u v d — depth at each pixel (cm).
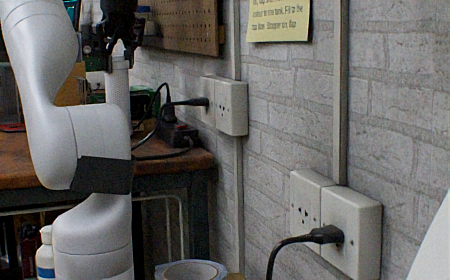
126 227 71.8
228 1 105.5
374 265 66.6
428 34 56.1
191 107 133.2
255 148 99.5
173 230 159.4
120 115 70.4
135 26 132.1
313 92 78.7
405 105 60.4
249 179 103.4
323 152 77.5
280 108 88.9
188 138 120.5
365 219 65.2
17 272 151.9
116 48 219.0
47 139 66.5
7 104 156.4
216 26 106.6
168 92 132.7
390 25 61.6
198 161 115.2
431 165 57.4
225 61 109.7
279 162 90.9
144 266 203.9
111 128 69.0
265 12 89.7
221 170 117.2
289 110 86.0
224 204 117.3
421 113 58.1
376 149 66.0
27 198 108.0
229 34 106.5
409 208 61.2
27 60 75.4
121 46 209.0
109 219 70.2
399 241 63.4
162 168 113.2
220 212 120.1
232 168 111.1
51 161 66.4
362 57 67.0
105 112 70.0
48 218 293.1
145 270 202.8
